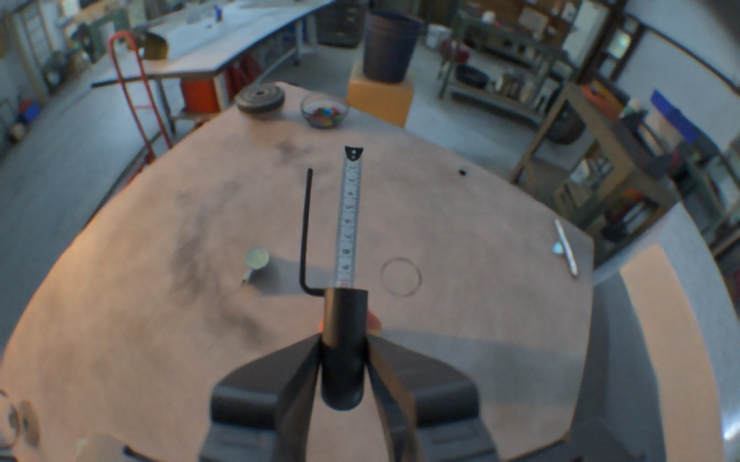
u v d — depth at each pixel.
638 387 0.475
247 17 1.331
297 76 2.331
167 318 0.333
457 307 0.420
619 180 0.827
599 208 0.972
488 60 3.674
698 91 1.433
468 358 0.376
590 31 3.265
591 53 3.483
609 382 0.585
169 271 0.374
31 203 1.092
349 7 2.433
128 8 2.856
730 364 0.247
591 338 0.660
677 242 0.456
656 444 0.356
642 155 0.725
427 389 0.065
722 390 0.206
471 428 0.058
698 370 0.286
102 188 1.322
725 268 1.212
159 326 0.324
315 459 0.271
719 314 0.344
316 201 0.495
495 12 1.925
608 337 0.596
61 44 1.894
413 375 0.076
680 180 2.019
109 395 0.239
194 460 0.232
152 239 0.397
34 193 1.147
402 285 0.429
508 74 2.134
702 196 1.639
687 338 0.338
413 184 0.555
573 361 0.385
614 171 0.859
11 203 1.011
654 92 0.737
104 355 0.269
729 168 1.136
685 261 0.421
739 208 1.021
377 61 1.053
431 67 2.920
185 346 0.319
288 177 0.518
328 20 2.593
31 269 0.857
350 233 0.176
